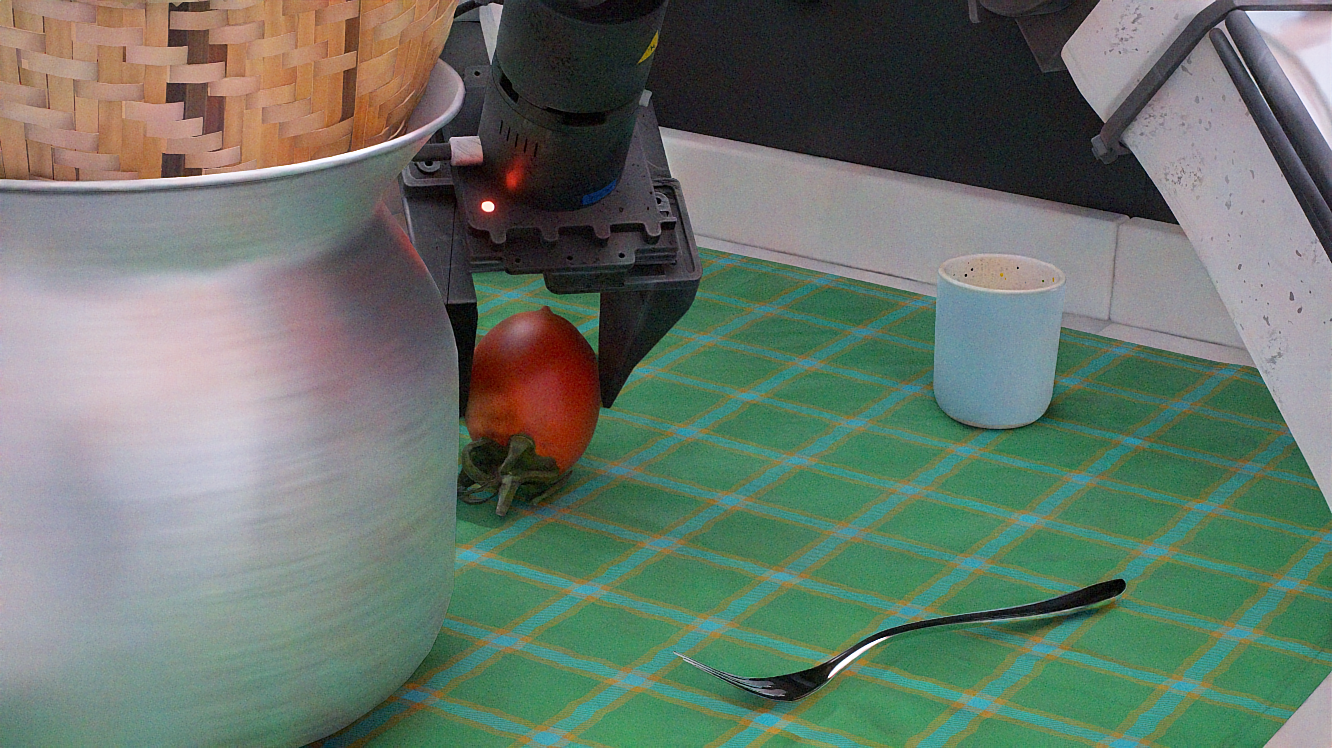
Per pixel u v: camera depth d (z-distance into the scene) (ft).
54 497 2.650
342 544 2.797
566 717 3.043
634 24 3.166
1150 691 3.153
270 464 2.710
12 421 2.643
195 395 2.674
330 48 2.713
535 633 3.242
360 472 2.791
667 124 4.806
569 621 3.276
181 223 2.629
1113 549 3.536
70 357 2.653
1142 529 3.601
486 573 3.398
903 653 3.225
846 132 4.625
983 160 4.506
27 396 2.644
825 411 3.969
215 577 2.717
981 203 4.453
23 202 2.567
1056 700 3.124
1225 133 2.230
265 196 2.642
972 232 4.475
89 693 2.725
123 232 2.619
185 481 2.672
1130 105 2.282
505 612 3.293
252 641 2.762
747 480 3.712
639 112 3.641
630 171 3.476
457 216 3.482
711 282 4.513
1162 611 3.362
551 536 3.511
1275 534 3.598
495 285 4.459
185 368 2.675
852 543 3.524
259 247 2.718
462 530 3.516
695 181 4.726
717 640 3.241
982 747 3.011
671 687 3.122
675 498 3.644
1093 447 3.872
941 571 3.451
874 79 4.569
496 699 3.078
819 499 3.658
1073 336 4.321
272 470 2.712
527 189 3.388
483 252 3.381
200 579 2.711
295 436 2.723
